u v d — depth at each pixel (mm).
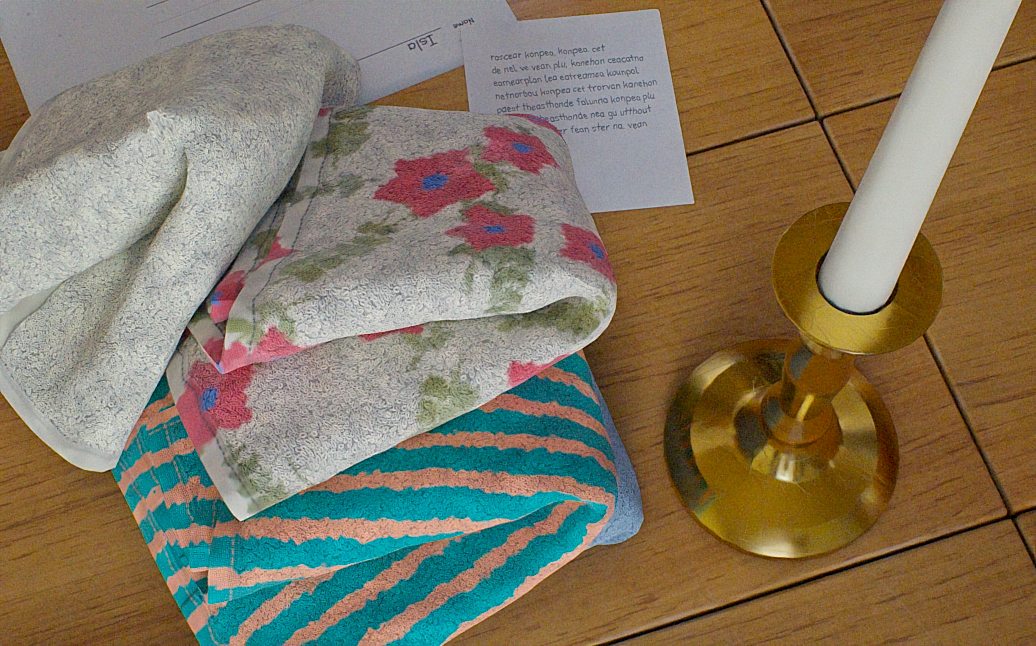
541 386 532
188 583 534
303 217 556
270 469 504
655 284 613
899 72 657
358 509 506
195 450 540
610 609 554
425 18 674
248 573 505
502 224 535
